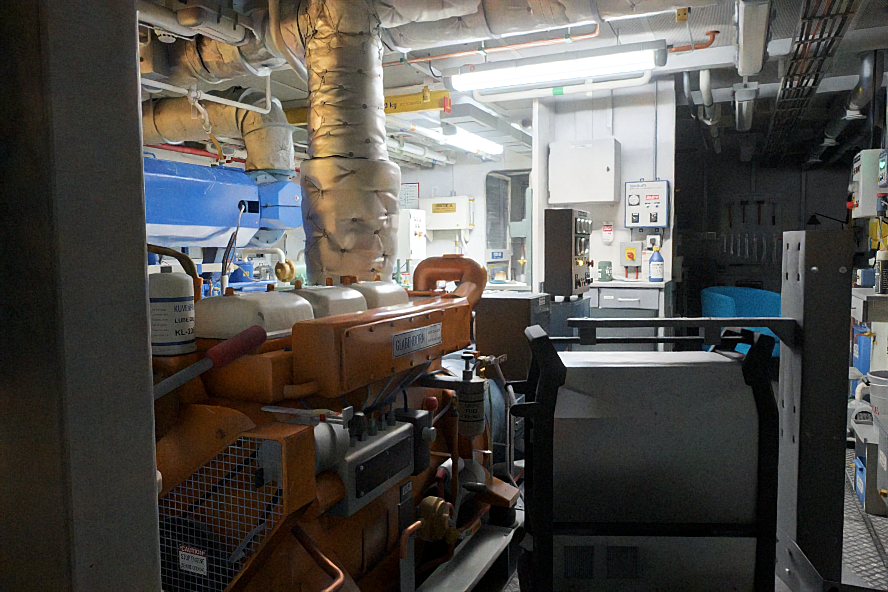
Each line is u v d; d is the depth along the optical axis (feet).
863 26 11.487
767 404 5.619
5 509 1.680
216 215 11.057
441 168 25.051
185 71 11.386
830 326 5.704
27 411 1.616
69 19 1.552
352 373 4.834
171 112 14.319
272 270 25.731
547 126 15.125
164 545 4.316
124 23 1.690
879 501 8.785
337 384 4.729
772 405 5.615
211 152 21.295
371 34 8.394
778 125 17.213
